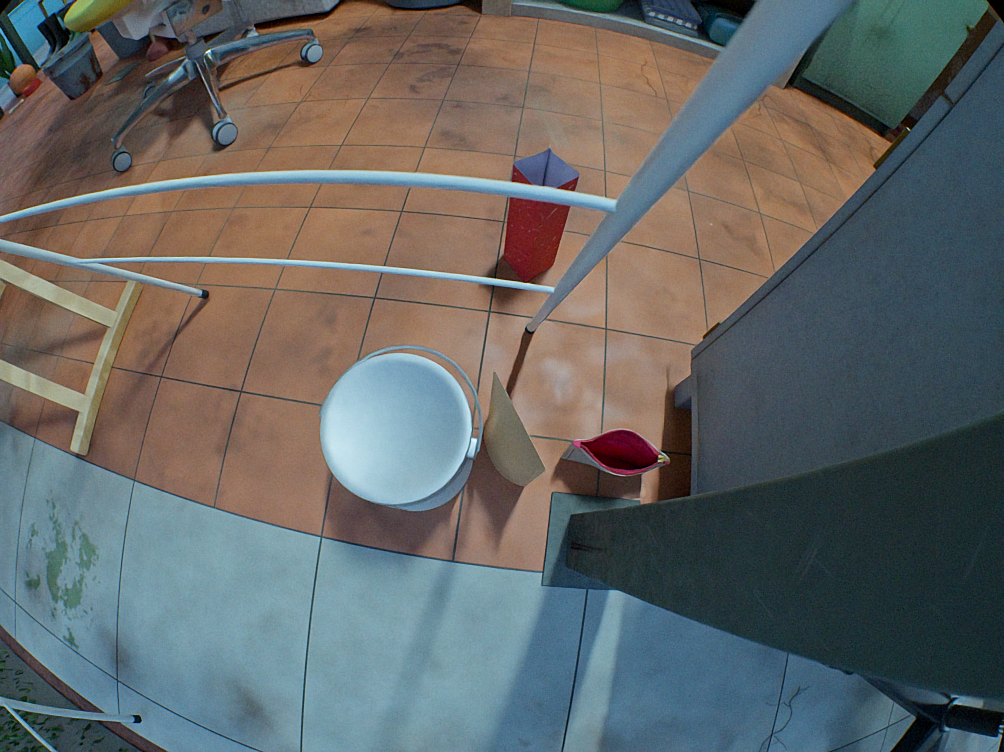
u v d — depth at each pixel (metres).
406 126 0.842
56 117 0.971
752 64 0.057
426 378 0.450
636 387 0.666
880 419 0.229
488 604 0.550
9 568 0.450
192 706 0.446
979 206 0.129
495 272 0.720
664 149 0.104
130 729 0.404
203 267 0.700
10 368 0.435
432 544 0.573
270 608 0.522
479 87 0.908
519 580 0.563
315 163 0.796
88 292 0.673
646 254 0.755
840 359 0.282
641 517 0.324
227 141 0.803
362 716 0.480
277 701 0.473
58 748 0.327
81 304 0.563
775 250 0.793
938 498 0.076
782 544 0.150
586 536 0.482
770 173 0.888
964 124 0.122
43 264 0.696
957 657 0.051
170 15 0.529
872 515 0.103
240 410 0.616
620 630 0.544
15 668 0.368
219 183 0.156
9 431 0.549
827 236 0.299
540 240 0.614
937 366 0.177
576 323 0.696
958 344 0.159
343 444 0.422
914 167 0.181
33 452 0.545
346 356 0.656
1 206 0.787
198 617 0.502
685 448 0.638
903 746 0.339
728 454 0.454
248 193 0.765
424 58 0.955
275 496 0.578
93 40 1.326
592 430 0.639
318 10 1.019
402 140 0.825
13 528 0.483
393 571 0.557
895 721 0.454
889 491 0.097
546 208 0.542
